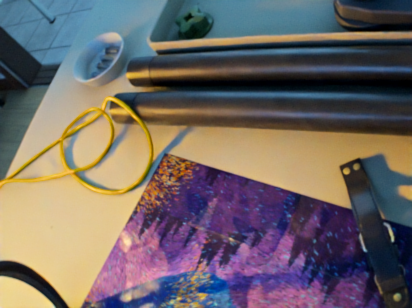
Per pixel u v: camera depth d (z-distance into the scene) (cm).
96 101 64.5
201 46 56.3
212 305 42.8
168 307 44.7
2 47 179.4
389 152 42.3
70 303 50.1
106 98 58.0
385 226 39.2
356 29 47.2
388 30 48.2
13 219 61.0
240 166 48.9
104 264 50.6
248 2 59.9
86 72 68.2
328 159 44.8
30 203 60.9
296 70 47.4
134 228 51.1
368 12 45.0
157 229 49.7
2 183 64.3
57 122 66.4
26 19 229.6
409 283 35.9
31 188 62.2
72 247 53.8
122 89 63.2
